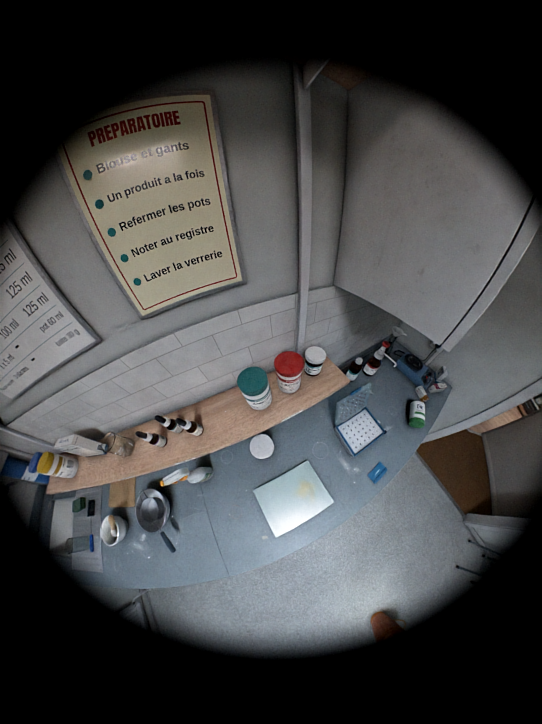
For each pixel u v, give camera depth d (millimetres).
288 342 432
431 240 117
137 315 196
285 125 81
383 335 842
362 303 473
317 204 198
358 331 609
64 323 113
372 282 250
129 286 155
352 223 217
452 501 538
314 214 212
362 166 125
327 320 446
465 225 69
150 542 229
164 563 185
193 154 80
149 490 348
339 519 323
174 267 177
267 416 365
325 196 189
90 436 267
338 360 719
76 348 145
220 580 412
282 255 253
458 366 543
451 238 92
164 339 244
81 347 151
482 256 69
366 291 273
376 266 224
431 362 718
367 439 484
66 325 117
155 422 351
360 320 550
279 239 228
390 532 569
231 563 228
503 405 293
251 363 420
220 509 369
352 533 644
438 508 556
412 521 571
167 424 289
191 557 224
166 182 92
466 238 76
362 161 119
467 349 473
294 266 282
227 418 365
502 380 303
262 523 337
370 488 379
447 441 946
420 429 490
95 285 126
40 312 77
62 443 155
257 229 200
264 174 136
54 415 157
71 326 124
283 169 136
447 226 89
